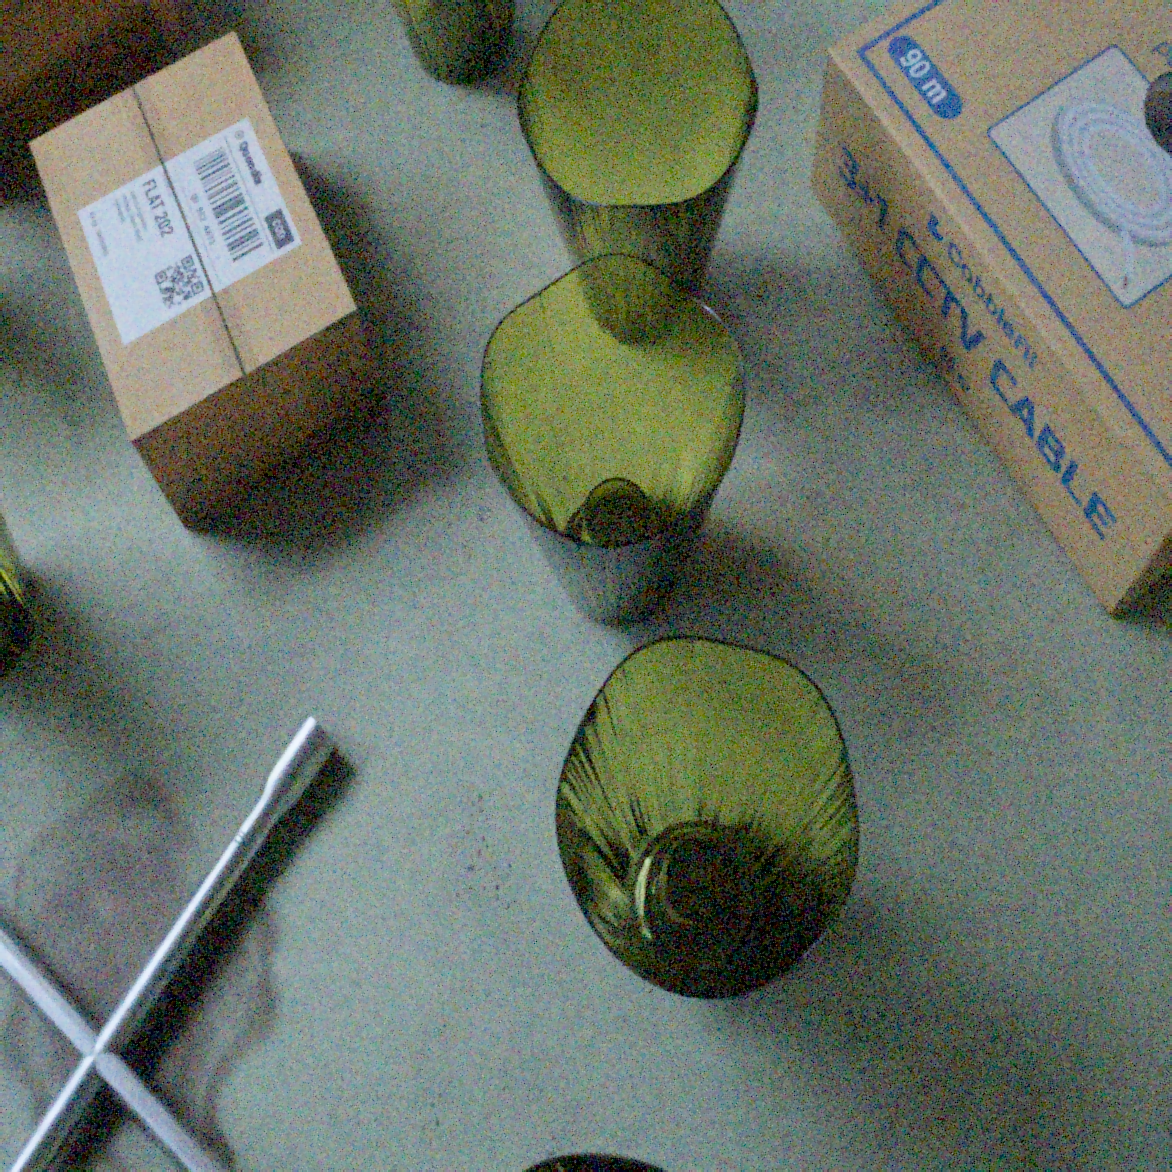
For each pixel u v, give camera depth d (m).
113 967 0.666
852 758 0.681
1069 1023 0.627
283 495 0.757
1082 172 0.675
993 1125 0.613
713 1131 0.620
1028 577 0.710
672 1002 0.643
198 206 0.723
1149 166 0.674
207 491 0.737
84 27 0.830
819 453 0.745
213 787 0.697
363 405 0.757
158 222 0.721
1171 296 0.645
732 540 0.729
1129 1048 0.621
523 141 0.838
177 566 0.746
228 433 0.709
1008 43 0.708
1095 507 0.665
